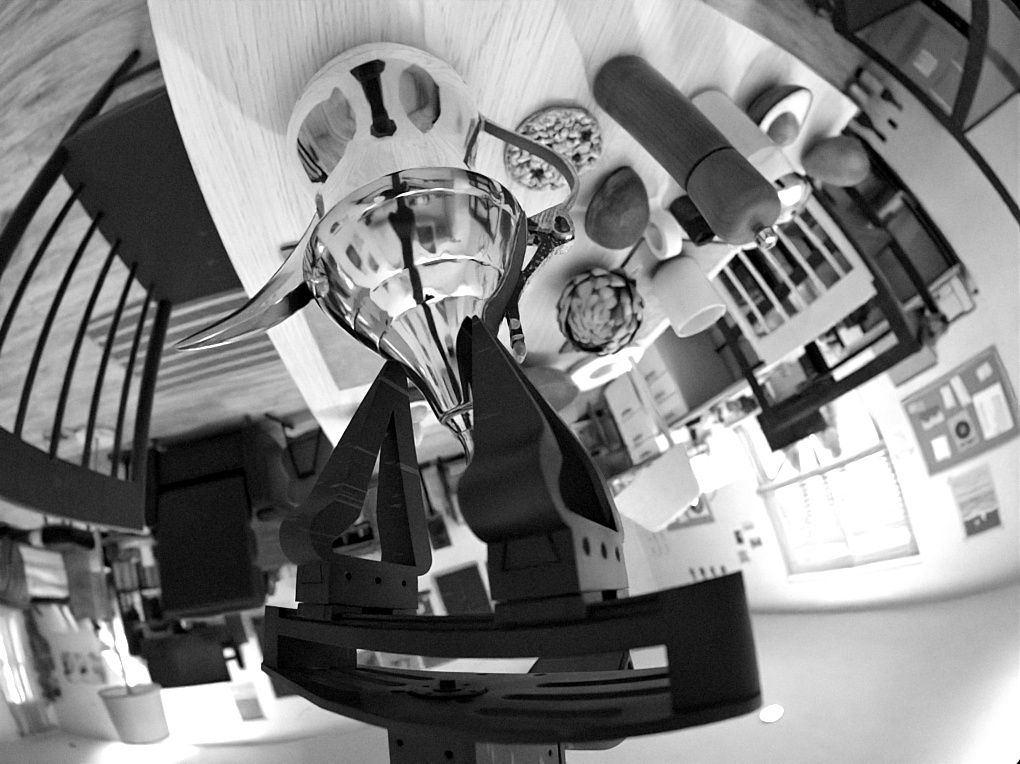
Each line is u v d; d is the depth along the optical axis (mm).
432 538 3940
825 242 884
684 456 699
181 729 2382
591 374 832
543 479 68
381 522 138
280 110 185
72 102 362
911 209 1028
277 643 99
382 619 87
